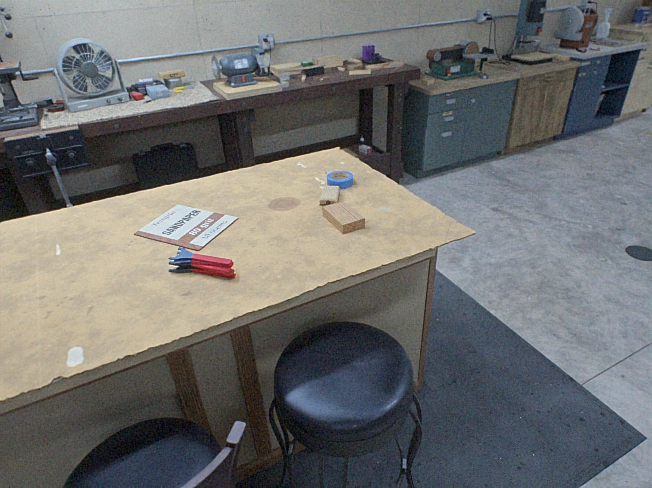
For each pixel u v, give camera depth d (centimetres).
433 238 150.7
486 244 313.1
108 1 277.7
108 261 145.4
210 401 150.3
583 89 443.1
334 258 142.8
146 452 119.2
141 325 119.6
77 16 273.9
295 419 117.8
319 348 134.4
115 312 124.4
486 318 249.9
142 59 299.5
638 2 505.3
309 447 122.3
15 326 120.9
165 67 310.0
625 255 297.1
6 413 103.8
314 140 392.5
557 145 460.9
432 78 385.4
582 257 296.7
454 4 394.4
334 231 156.5
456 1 394.0
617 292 266.2
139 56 299.5
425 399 206.5
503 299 264.2
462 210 354.3
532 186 385.3
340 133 401.6
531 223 334.6
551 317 250.3
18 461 125.7
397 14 373.3
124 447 120.5
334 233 155.4
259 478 178.0
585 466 177.9
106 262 144.9
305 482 176.1
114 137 315.6
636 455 182.0
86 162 250.8
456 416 198.5
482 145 412.8
